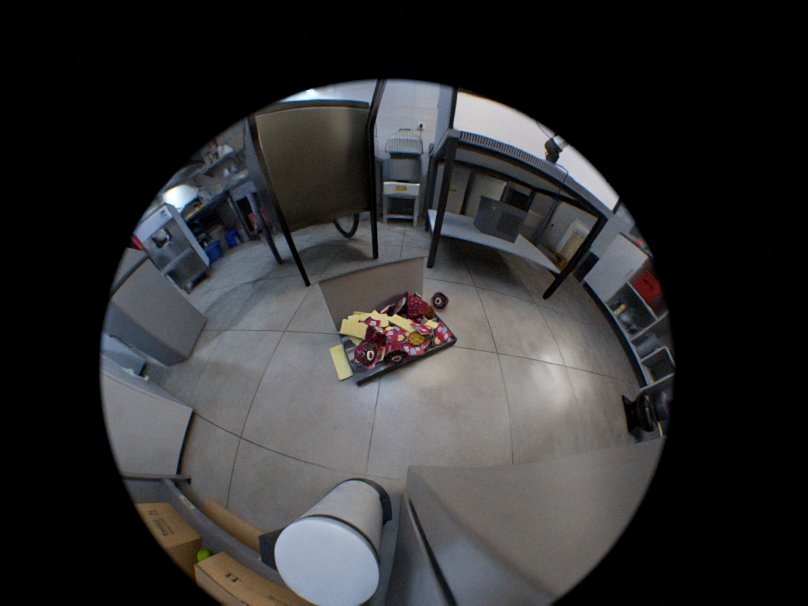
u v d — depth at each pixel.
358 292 0.561
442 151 0.410
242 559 0.162
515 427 0.463
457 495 0.116
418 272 0.598
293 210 0.485
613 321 0.781
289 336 0.651
